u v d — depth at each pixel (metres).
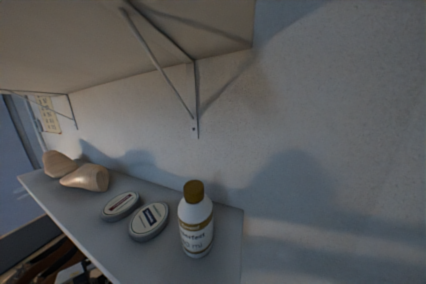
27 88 0.312
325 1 0.126
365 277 0.179
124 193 0.270
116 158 0.394
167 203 0.260
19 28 0.101
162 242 0.179
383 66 0.121
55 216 0.224
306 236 0.202
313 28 0.136
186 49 0.163
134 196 0.260
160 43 0.139
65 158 0.418
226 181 0.240
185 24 0.114
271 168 0.198
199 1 0.089
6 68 0.180
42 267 0.396
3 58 0.149
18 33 0.107
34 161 1.130
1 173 0.937
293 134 0.173
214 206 0.249
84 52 0.152
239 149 0.212
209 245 0.161
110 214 0.212
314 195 0.181
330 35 0.132
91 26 0.107
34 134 1.118
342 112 0.144
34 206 1.111
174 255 0.161
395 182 0.139
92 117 0.395
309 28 0.137
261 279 0.271
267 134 0.188
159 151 0.297
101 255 0.160
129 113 0.308
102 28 0.111
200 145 0.243
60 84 0.296
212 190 0.260
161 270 0.145
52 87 0.320
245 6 0.095
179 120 0.249
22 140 1.055
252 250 0.259
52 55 0.153
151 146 0.305
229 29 0.123
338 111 0.146
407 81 0.116
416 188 0.132
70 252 0.434
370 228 0.161
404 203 0.140
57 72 0.214
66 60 0.170
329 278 0.203
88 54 0.158
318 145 0.164
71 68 0.201
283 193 0.200
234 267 0.146
